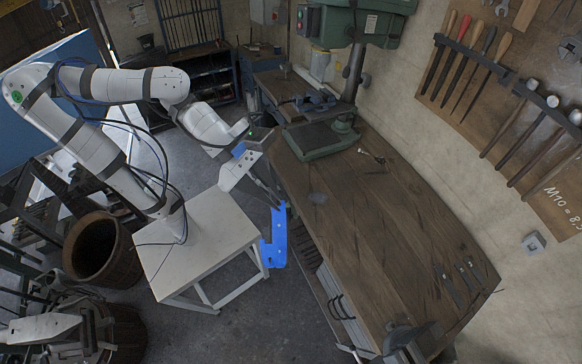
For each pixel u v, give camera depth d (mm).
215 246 754
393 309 586
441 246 716
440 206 838
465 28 458
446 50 598
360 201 865
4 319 901
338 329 1102
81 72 290
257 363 1089
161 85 341
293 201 898
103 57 2866
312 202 864
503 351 549
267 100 1605
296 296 1385
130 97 339
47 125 268
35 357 798
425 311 567
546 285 400
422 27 656
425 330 446
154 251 728
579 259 294
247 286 1246
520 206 502
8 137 973
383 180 936
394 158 1030
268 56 1875
